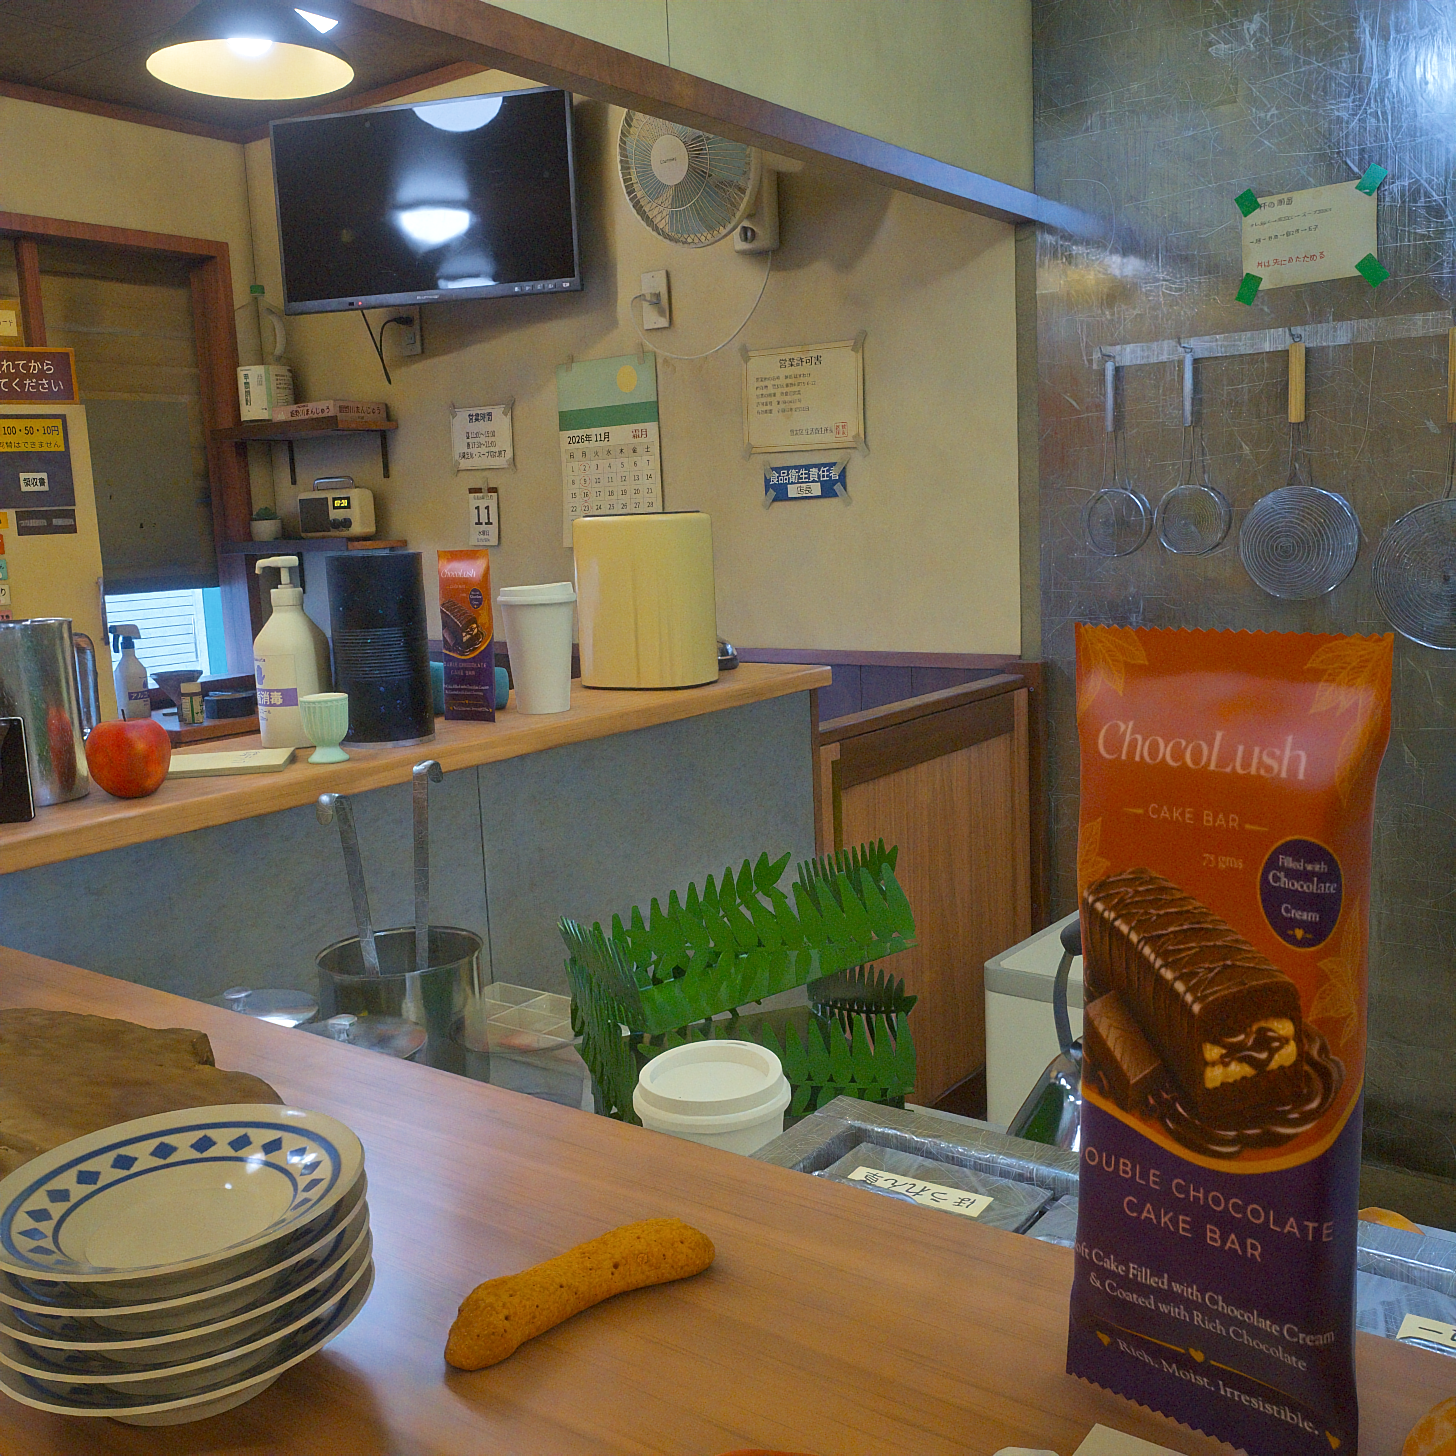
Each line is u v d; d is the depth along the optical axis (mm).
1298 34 2316
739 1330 406
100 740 1248
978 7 2405
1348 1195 318
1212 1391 348
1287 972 312
